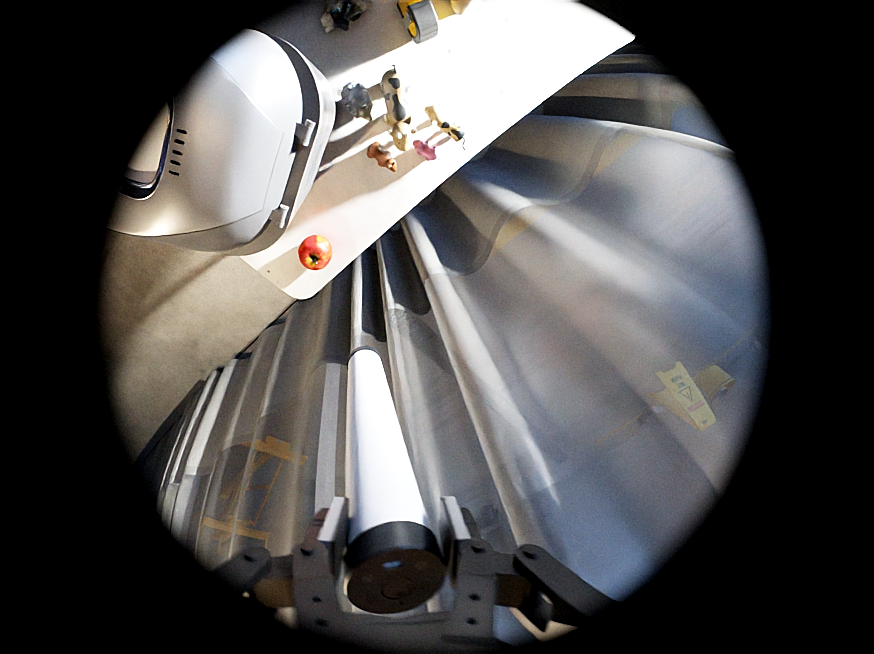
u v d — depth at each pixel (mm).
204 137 212
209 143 217
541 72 498
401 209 597
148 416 1677
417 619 70
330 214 573
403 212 601
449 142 543
